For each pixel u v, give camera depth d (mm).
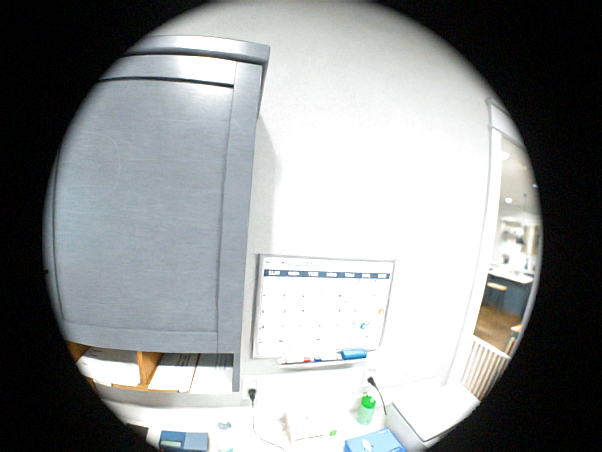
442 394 909
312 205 847
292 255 837
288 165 807
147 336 462
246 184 467
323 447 806
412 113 890
